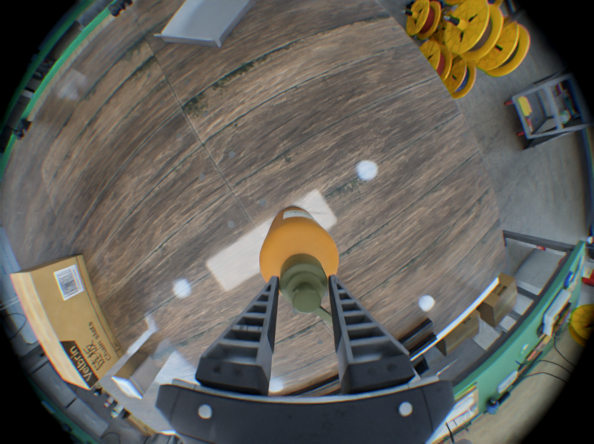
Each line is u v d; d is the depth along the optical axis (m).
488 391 0.551
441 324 0.402
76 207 0.323
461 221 0.363
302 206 0.347
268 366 0.090
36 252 0.331
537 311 0.500
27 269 0.210
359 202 0.349
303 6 0.282
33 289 0.188
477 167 0.347
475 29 0.400
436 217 0.359
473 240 0.372
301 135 0.330
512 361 0.526
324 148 0.334
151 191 0.331
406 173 0.345
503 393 0.587
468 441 0.125
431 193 0.352
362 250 0.361
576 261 0.471
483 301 1.018
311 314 0.376
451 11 0.614
